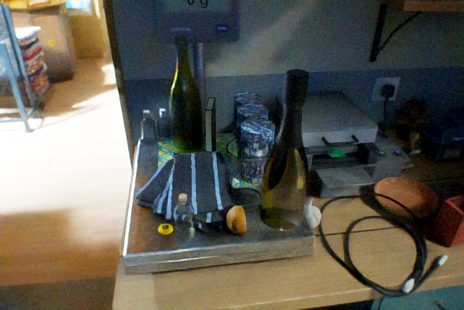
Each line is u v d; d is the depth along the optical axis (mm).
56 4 3575
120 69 1056
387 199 944
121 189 2393
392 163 974
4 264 1846
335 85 1186
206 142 893
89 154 2754
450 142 1071
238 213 707
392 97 1232
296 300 702
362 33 1103
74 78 4111
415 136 1109
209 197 773
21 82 3035
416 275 733
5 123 3176
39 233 2043
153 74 1078
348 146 976
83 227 2090
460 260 778
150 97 1115
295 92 593
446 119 1095
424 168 1081
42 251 1930
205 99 1076
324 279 738
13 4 3686
